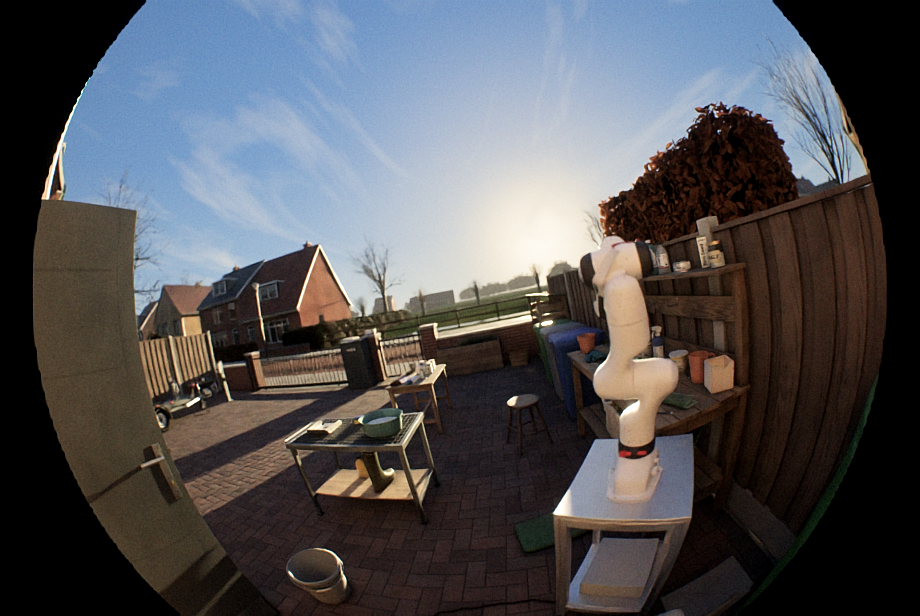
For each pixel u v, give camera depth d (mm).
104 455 264
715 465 973
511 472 2085
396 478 1935
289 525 1481
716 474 904
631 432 692
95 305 417
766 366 742
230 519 1365
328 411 4480
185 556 370
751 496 632
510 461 2263
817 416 352
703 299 1182
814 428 350
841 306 298
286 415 4372
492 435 2862
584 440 2286
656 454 677
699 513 906
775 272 682
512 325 6009
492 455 2438
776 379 676
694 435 1326
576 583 740
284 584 844
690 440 748
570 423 2698
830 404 292
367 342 6186
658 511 507
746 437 816
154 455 528
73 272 295
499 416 3329
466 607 805
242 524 1350
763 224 709
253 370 6647
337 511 1744
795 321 565
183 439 2891
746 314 853
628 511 562
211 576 415
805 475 299
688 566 590
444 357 5741
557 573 652
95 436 257
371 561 1196
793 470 395
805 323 513
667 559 432
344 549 1293
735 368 900
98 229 428
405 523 1597
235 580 520
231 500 1653
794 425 496
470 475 2157
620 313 664
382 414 1972
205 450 2652
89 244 383
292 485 2101
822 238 373
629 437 696
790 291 590
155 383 4460
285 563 1046
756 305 814
